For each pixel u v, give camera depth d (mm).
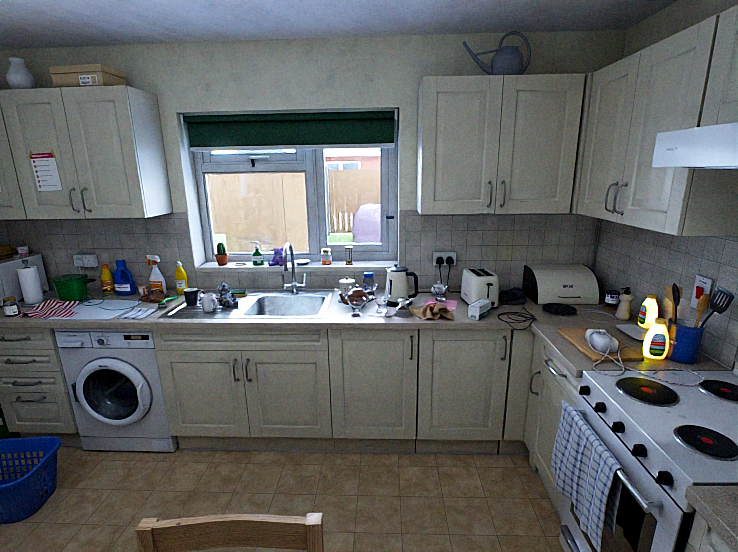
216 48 2355
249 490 2176
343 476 2269
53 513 2034
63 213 2330
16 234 2702
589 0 1841
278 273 2701
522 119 2098
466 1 1843
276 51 2347
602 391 1432
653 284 2019
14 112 2189
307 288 2722
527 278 2497
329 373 2266
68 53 2393
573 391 1697
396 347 2192
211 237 2842
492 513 2006
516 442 2397
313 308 2601
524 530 1906
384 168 2671
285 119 2487
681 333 1600
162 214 2625
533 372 2159
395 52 2323
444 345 2180
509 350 2169
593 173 2015
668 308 1911
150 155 2366
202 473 2304
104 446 2472
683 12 1806
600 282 2523
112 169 2252
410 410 2293
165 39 2292
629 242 2219
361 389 2270
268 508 2057
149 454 2466
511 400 2250
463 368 2210
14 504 1936
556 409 1865
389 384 2255
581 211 2140
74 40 2269
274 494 2147
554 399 1895
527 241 2577
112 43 2338
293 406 2318
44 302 2422
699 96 1323
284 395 2301
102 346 2278
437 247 2611
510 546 1826
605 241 2463
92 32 2149
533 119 2095
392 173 2667
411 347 2140
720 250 1608
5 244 2724
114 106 2167
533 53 2295
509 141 2128
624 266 2267
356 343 2200
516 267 2625
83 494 2157
